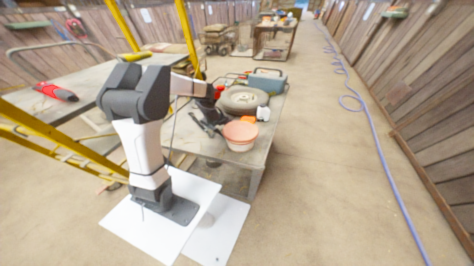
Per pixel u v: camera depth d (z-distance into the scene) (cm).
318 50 413.4
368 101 205.2
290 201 105.9
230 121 59.9
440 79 126.7
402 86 164.4
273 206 103.6
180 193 45.9
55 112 46.1
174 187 47.4
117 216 41.3
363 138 151.6
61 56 248.8
